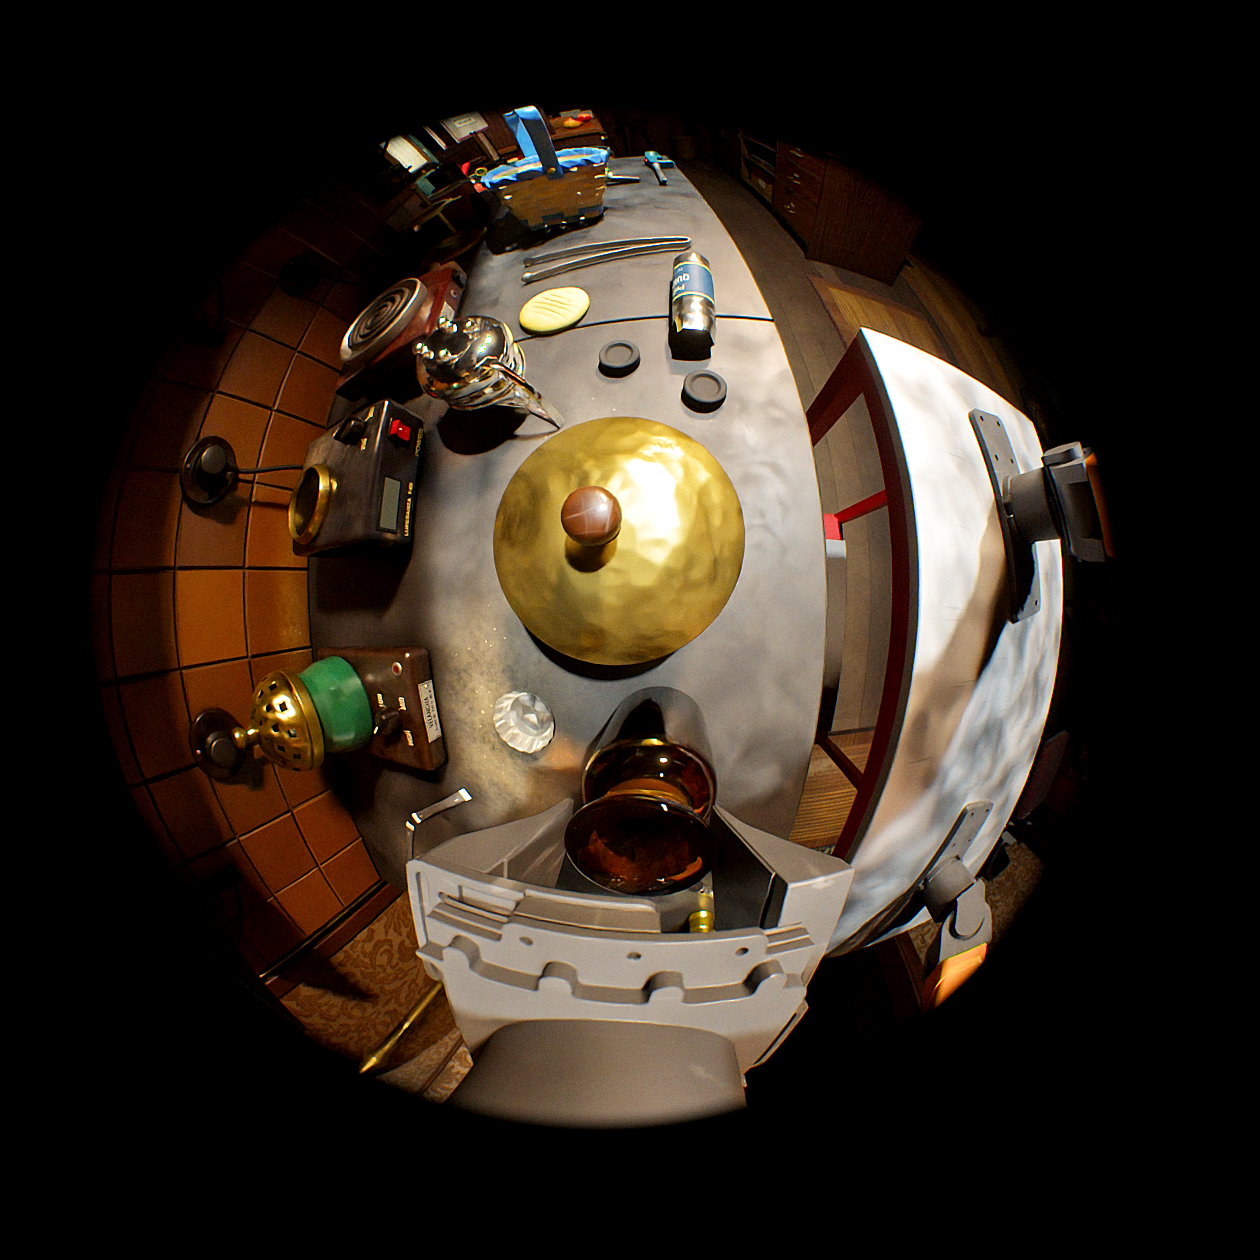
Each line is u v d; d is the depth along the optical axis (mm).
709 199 797
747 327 191
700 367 205
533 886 56
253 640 232
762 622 211
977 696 140
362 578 291
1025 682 115
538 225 200
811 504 197
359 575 292
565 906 50
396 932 333
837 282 749
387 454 214
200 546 153
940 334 592
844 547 678
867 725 950
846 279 727
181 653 130
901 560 181
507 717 256
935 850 144
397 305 197
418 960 341
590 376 225
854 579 945
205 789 122
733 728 219
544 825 97
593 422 155
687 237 176
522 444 242
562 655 245
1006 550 121
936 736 154
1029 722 108
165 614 110
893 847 161
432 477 263
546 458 157
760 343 191
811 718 205
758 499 206
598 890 254
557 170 101
